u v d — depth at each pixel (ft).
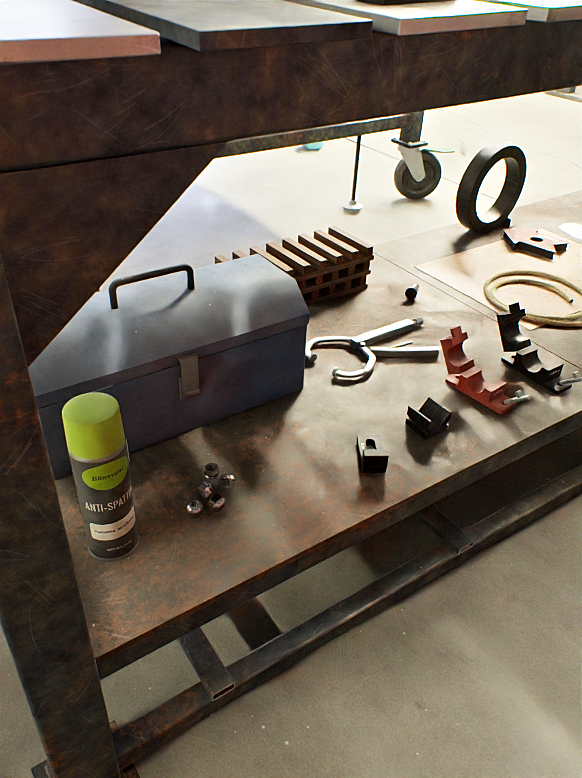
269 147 7.643
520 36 2.212
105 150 1.631
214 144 1.794
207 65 1.667
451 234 5.920
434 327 4.572
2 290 1.555
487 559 4.148
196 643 3.334
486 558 4.154
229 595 2.791
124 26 1.469
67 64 1.490
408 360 4.221
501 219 6.011
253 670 3.284
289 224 8.470
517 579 4.032
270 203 9.050
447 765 3.147
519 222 6.199
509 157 5.714
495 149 5.517
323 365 4.141
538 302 4.903
